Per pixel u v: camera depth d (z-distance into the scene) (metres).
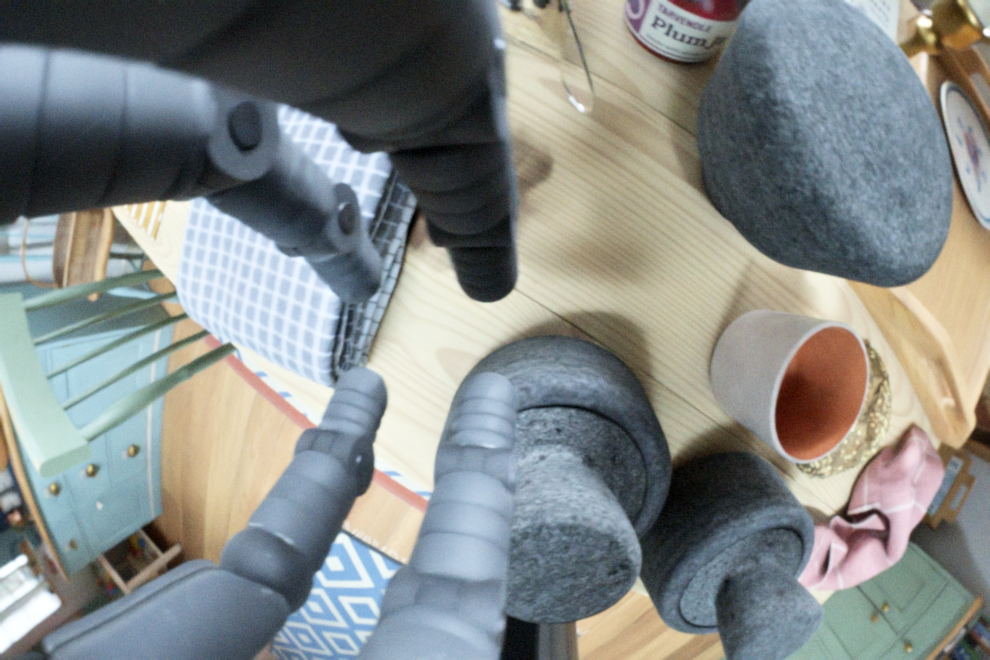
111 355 0.834
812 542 0.149
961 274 0.154
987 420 0.419
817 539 0.191
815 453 0.142
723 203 0.137
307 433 0.076
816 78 0.066
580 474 0.128
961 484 0.578
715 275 0.205
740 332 0.183
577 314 0.219
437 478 0.068
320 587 1.280
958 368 0.119
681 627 0.168
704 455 0.225
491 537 0.054
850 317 0.194
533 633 0.513
